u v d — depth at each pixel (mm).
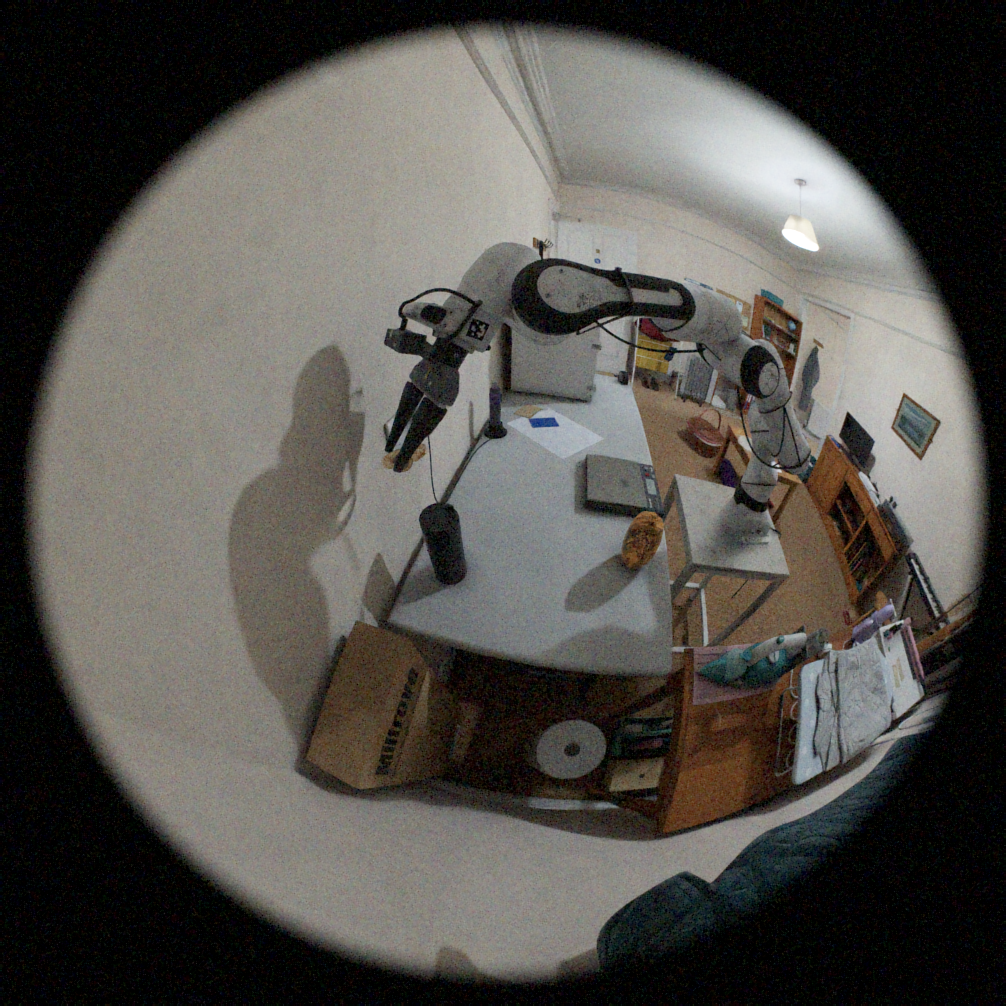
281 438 299
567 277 258
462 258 641
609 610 605
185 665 127
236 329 173
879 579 739
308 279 242
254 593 271
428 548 584
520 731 973
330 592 438
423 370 407
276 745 237
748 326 2538
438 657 1053
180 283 64
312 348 307
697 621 1277
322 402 360
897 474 634
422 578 664
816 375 2277
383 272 382
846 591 1113
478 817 408
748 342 354
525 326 342
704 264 2231
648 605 607
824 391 2419
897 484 640
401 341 307
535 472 929
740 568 665
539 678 1147
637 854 155
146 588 97
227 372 185
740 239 1644
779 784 163
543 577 670
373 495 543
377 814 246
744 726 337
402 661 431
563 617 599
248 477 255
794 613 1164
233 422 216
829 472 1622
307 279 240
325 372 348
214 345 151
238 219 77
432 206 403
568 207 2250
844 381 1314
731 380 434
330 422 388
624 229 2193
